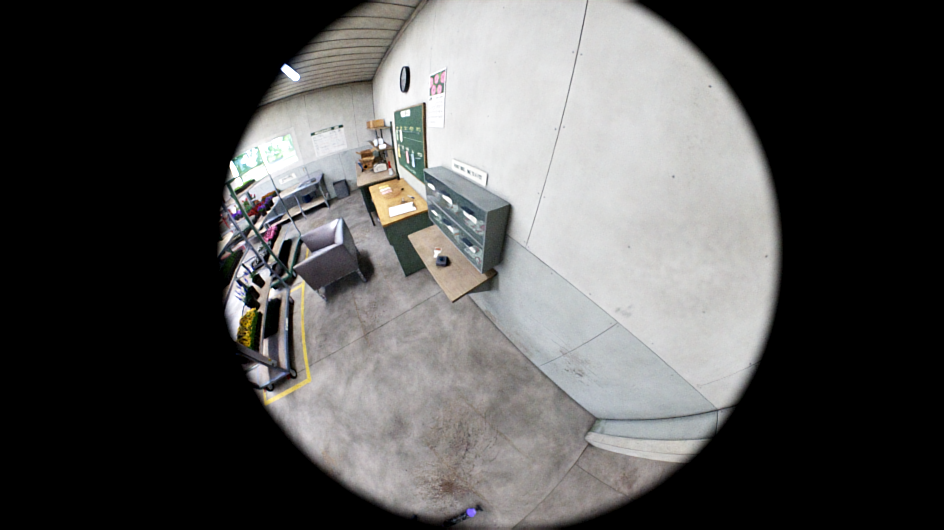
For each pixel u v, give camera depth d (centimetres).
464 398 114.5
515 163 70.1
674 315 39.8
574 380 105.0
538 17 26.0
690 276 33.1
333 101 191.5
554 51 32.6
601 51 24.1
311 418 52.0
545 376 137.2
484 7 31.2
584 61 29.4
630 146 35.1
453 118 86.0
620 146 37.3
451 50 58.0
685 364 36.9
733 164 14.4
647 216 39.8
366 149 331.9
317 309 133.4
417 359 132.6
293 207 243.5
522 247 90.8
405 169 194.2
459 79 66.8
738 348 18.0
